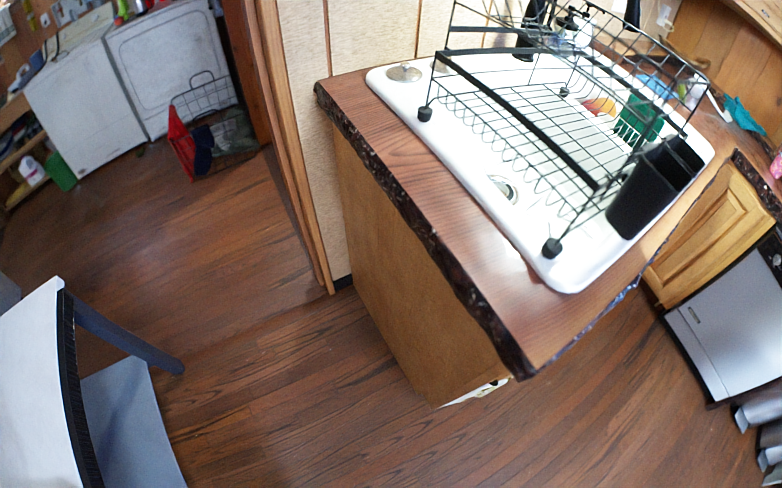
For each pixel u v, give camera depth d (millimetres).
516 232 392
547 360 314
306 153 731
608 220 318
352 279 1344
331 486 925
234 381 1110
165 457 719
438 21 610
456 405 1117
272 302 1310
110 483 603
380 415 1088
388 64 640
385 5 527
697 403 1042
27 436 279
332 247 1089
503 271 374
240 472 913
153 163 1764
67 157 1462
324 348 1219
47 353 403
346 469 966
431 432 1058
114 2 1379
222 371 1126
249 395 1087
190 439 951
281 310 1294
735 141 702
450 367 643
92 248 1378
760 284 688
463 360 559
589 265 369
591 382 1157
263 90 602
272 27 457
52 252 1330
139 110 1626
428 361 784
